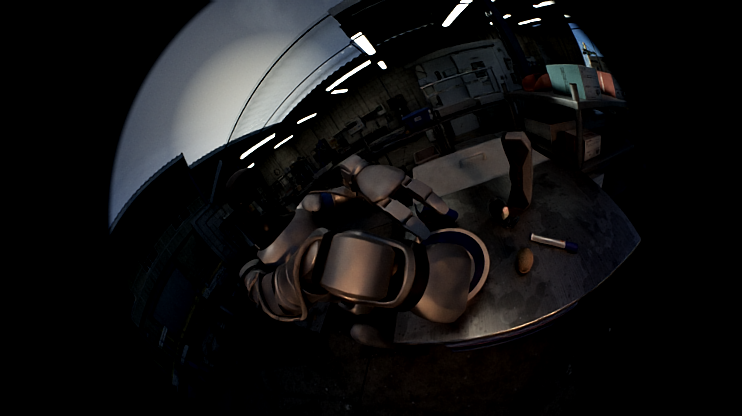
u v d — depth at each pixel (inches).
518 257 8.88
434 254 5.23
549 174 12.70
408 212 9.65
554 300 5.41
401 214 9.65
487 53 72.97
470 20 71.75
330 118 226.70
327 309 54.41
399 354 32.88
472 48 76.30
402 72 165.58
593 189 6.25
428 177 32.23
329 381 30.79
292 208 210.65
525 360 14.14
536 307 6.22
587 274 3.99
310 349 44.11
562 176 10.92
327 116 224.75
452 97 118.54
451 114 65.14
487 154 27.00
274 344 51.06
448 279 5.10
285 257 12.93
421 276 4.34
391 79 175.30
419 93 182.67
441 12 37.18
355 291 3.58
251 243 146.38
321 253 4.36
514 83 84.10
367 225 95.59
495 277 10.22
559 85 7.17
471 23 80.61
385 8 24.67
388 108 205.78
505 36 19.66
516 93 18.01
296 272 4.73
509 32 16.75
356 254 3.91
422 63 101.74
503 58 70.54
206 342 46.32
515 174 11.03
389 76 172.55
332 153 189.48
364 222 100.28
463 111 62.53
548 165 13.60
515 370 13.87
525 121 22.37
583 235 5.86
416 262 4.92
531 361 12.80
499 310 8.09
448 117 65.93
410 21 51.58
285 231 13.89
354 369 33.03
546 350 11.93
